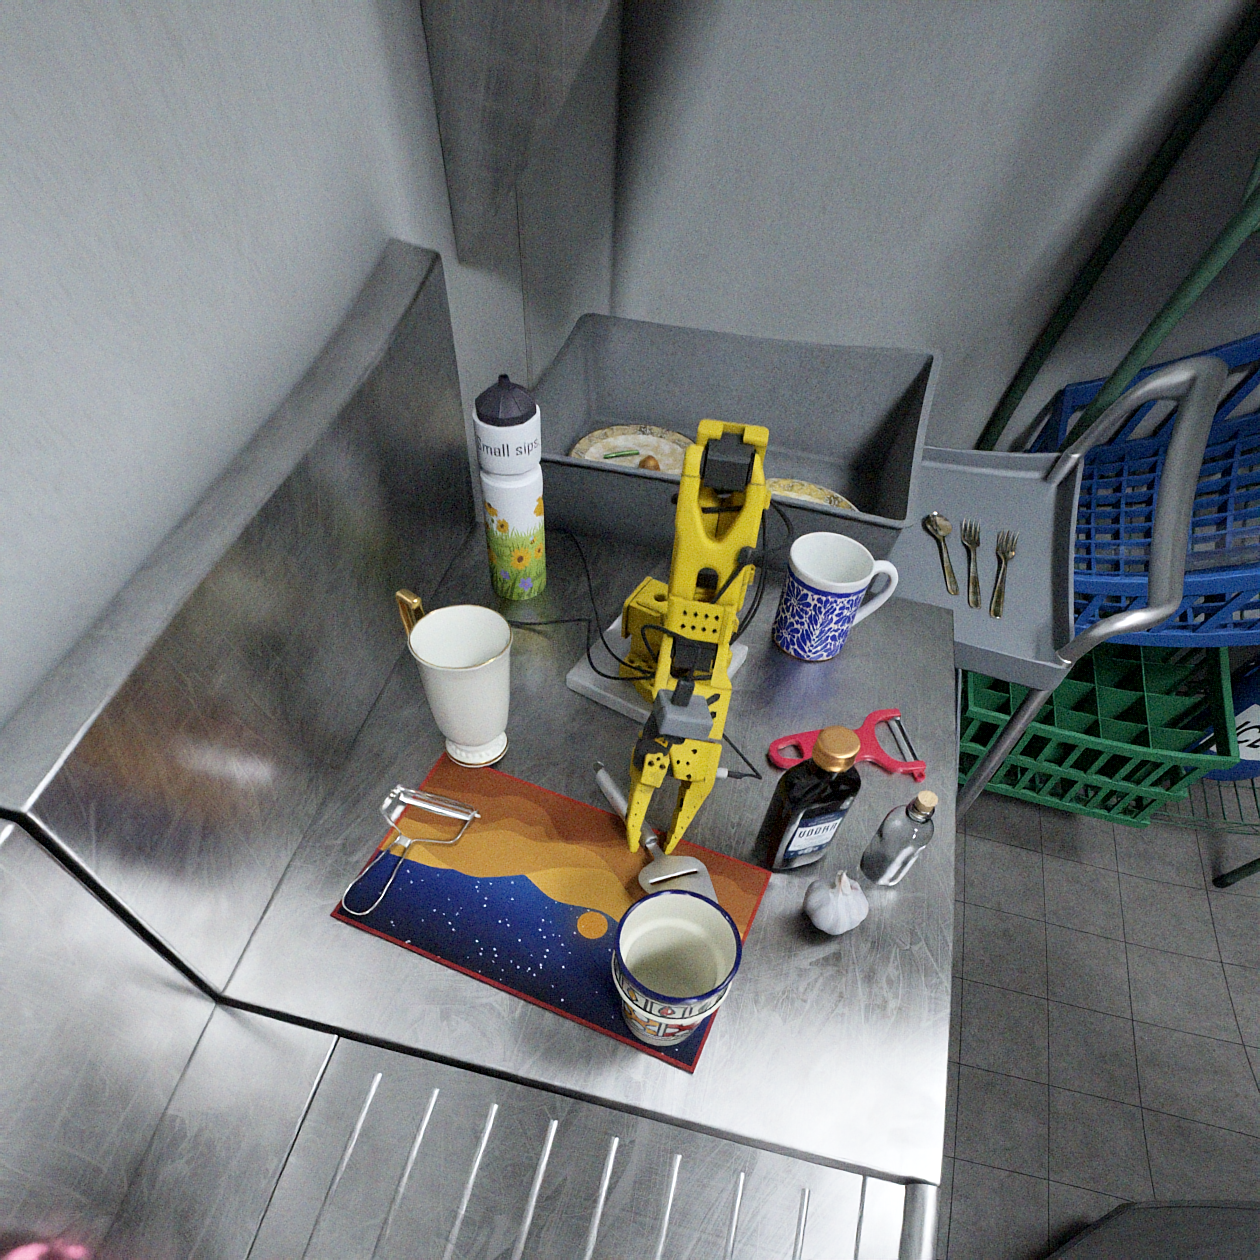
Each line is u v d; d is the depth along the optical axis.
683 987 0.570
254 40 0.524
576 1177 0.519
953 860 0.637
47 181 0.405
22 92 0.404
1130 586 1.105
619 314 1.382
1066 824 1.765
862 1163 0.519
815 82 1.187
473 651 0.646
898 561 0.937
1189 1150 1.401
